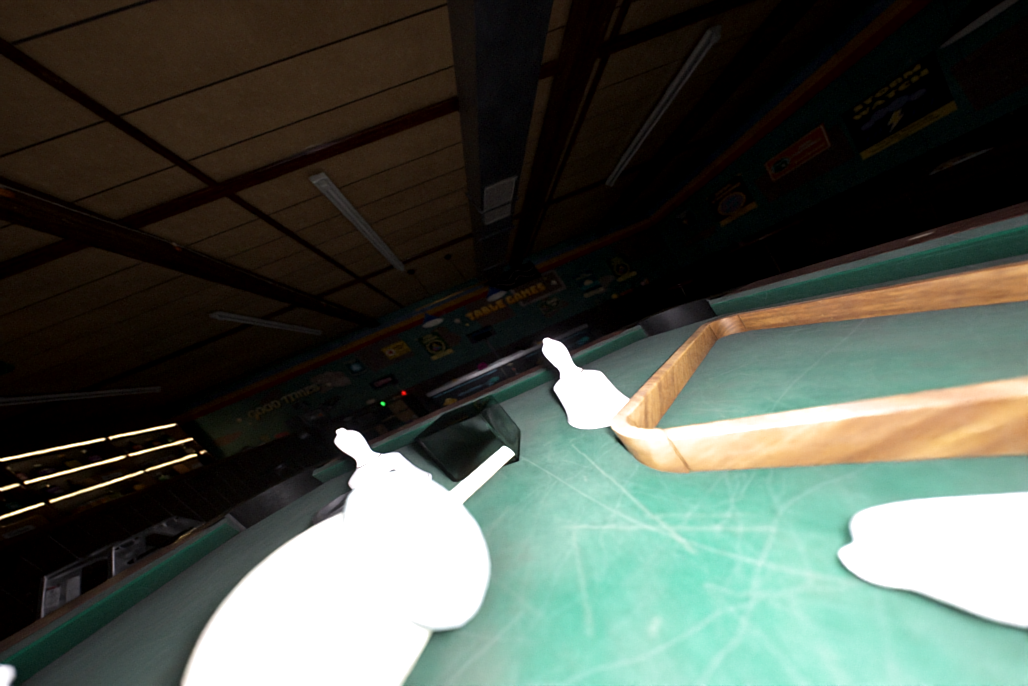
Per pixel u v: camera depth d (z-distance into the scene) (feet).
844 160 7.070
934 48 5.253
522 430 0.903
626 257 13.304
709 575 0.246
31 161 2.781
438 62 3.472
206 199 3.856
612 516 0.365
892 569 0.168
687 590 0.242
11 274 3.719
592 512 0.388
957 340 0.413
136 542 3.494
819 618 0.190
